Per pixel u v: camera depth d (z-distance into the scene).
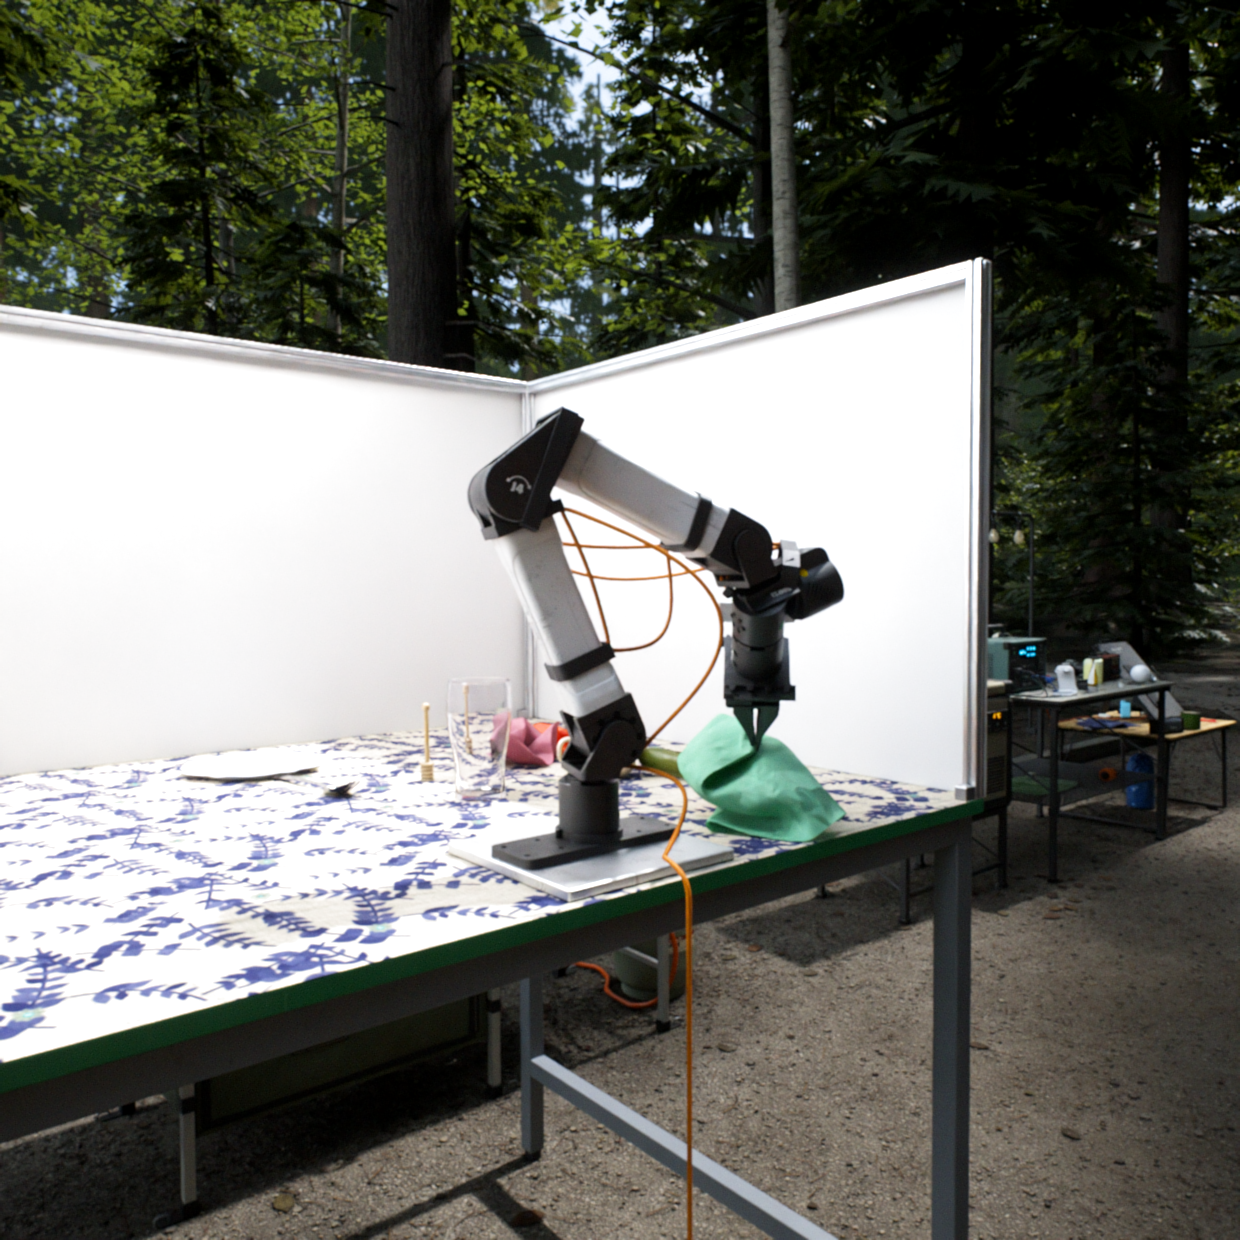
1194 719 4.744
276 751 1.656
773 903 3.656
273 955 0.752
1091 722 4.913
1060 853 4.295
